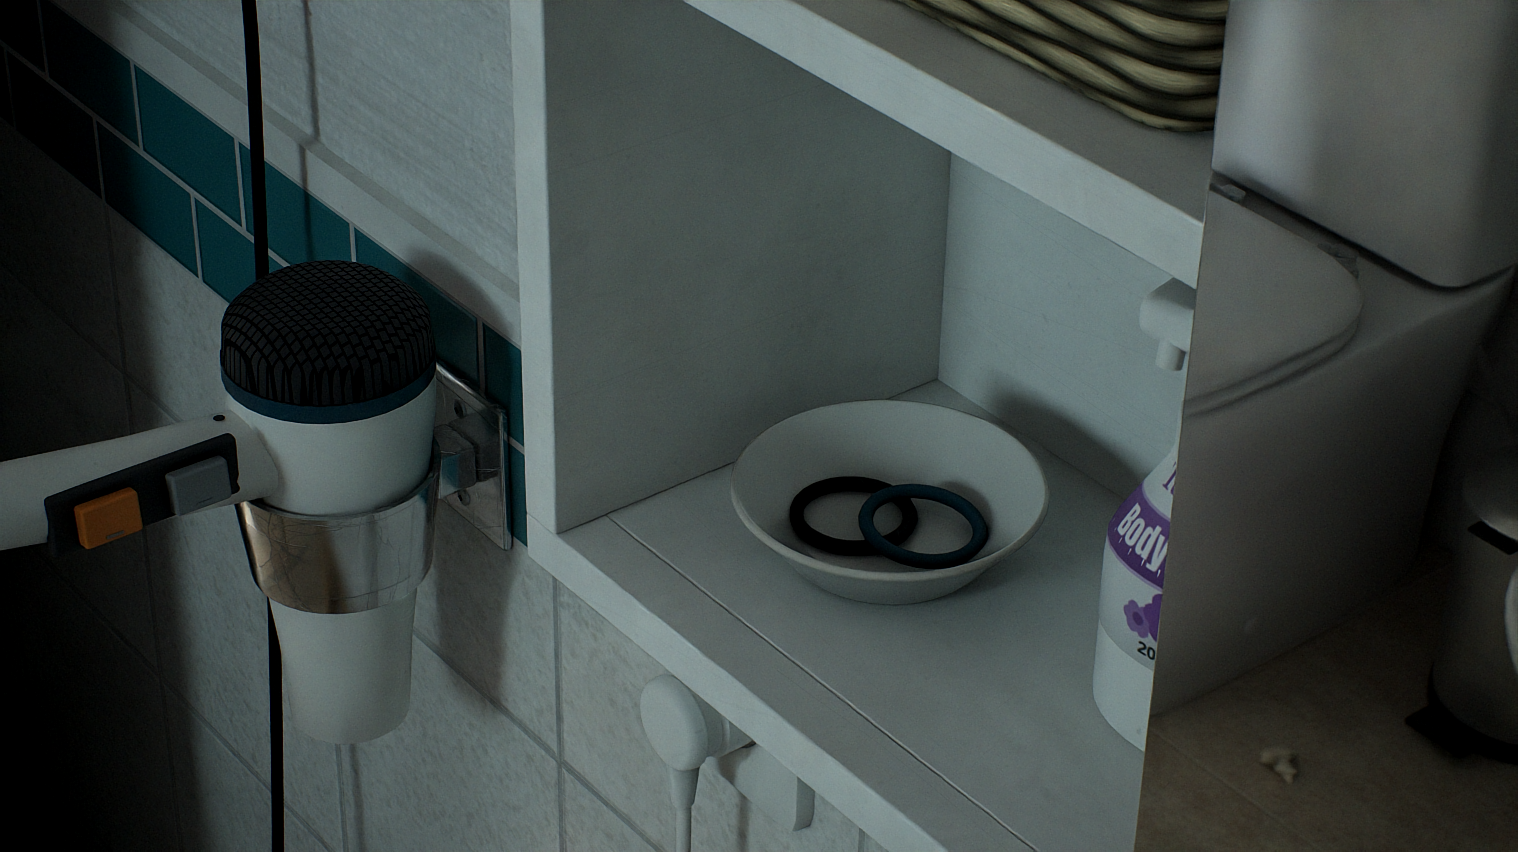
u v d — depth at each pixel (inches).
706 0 28.42
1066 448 35.71
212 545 59.27
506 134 44.81
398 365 44.54
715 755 43.31
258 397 44.43
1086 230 34.06
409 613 47.86
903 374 36.92
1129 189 24.33
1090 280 34.30
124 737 67.59
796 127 33.77
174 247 55.83
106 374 60.92
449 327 47.74
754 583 33.53
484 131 45.34
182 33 53.13
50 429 64.79
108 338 60.16
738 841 45.55
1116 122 25.29
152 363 58.66
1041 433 36.02
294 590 46.36
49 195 60.20
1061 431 35.68
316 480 45.03
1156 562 29.77
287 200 51.12
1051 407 35.69
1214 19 24.23
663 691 42.67
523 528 47.96
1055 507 34.96
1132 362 34.17
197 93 52.68
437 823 54.72
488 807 52.64
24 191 61.28
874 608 33.16
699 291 33.96
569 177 31.92
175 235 55.60
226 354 44.80
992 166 25.70
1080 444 35.46
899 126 34.85
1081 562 34.00
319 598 46.33
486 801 52.63
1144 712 30.66
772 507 33.78
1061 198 25.08
